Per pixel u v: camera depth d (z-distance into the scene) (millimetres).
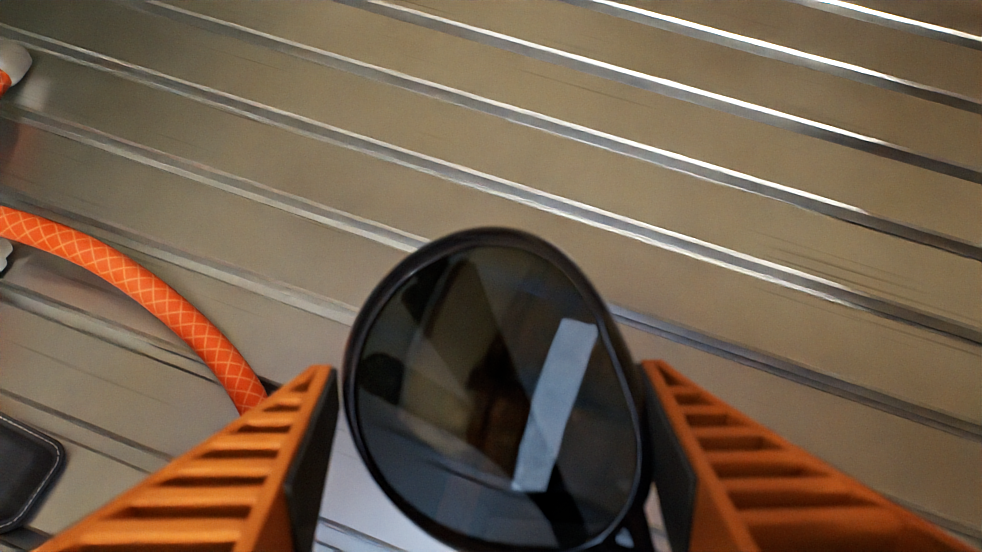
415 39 497
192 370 411
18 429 381
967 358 399
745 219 436
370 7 518
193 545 108
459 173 457
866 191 444
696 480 121
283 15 506
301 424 136
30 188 448
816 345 403
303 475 129
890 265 423
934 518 369
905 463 375
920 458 376
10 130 466
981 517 364
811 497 117
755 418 386
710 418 139
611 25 501
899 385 393
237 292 418
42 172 453
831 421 385
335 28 501
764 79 481
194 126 467
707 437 131
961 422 388
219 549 109
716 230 433
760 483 117
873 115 468
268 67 487
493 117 469
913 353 400
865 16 510
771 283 419
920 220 436
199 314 395
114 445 393
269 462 124
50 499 370
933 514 366
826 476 120
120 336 420
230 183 458
